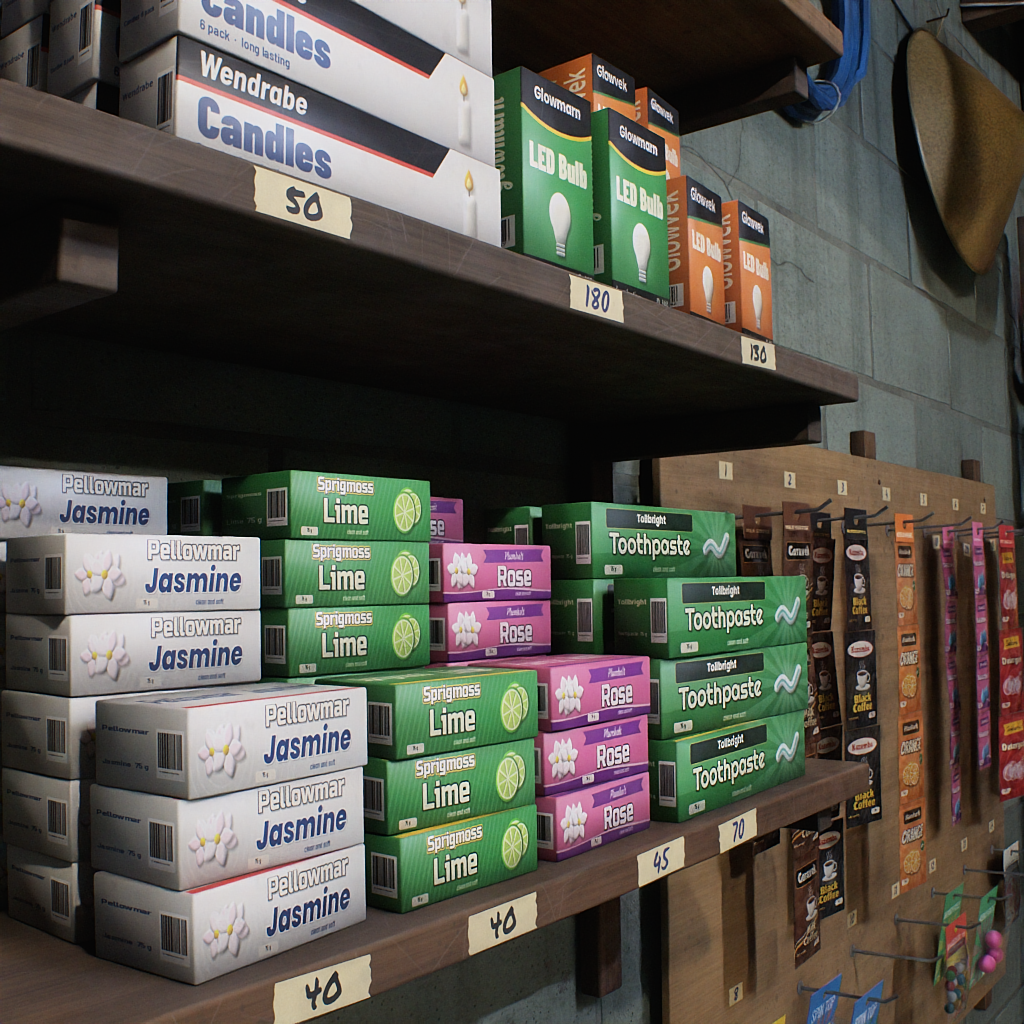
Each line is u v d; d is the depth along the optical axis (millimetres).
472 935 485
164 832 401
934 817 1638
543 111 597
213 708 408
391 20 499
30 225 392
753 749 737
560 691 578
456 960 477
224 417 708
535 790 575
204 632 490
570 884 544
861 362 1568
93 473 527
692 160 1212
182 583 482
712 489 1140
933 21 1937
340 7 473
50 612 450
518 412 897
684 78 921
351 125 475
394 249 467
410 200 503
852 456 1440
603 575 703
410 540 593
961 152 1722
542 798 572
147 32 417
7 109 333
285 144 446
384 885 486
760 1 794
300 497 538
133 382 656
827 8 1544
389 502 582
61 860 444
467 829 513
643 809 636
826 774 805
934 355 1828
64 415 623
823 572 1261
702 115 929
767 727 756
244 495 557
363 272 486
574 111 619
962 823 1743
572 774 588
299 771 442
